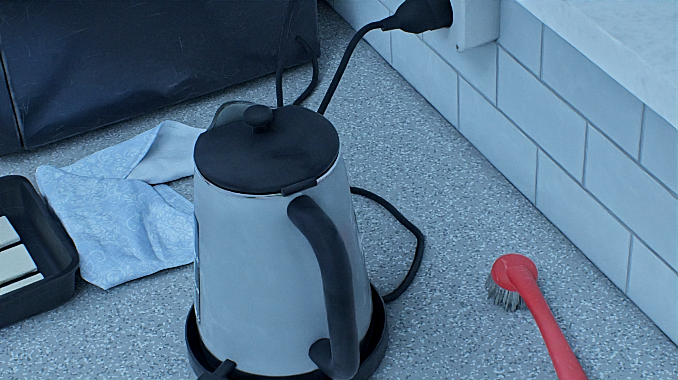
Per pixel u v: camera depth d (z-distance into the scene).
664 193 1.135
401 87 1.543
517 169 1.366
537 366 1.188
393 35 1.541
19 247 1.341
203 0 1.462
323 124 1.112
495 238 1.326
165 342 1.238
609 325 1.223
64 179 1.394
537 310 1.190
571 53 1.199
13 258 1.329
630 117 1.145
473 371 1.188
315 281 1.109
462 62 1.402
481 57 1.359
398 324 1.239
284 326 1.122
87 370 1.216
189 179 1.429
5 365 1.227
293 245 1.084
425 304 1.258
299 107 1.135
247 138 1.096
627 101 1.141
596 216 1.251
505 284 1.228
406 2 1.288
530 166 1.339
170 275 1.311
